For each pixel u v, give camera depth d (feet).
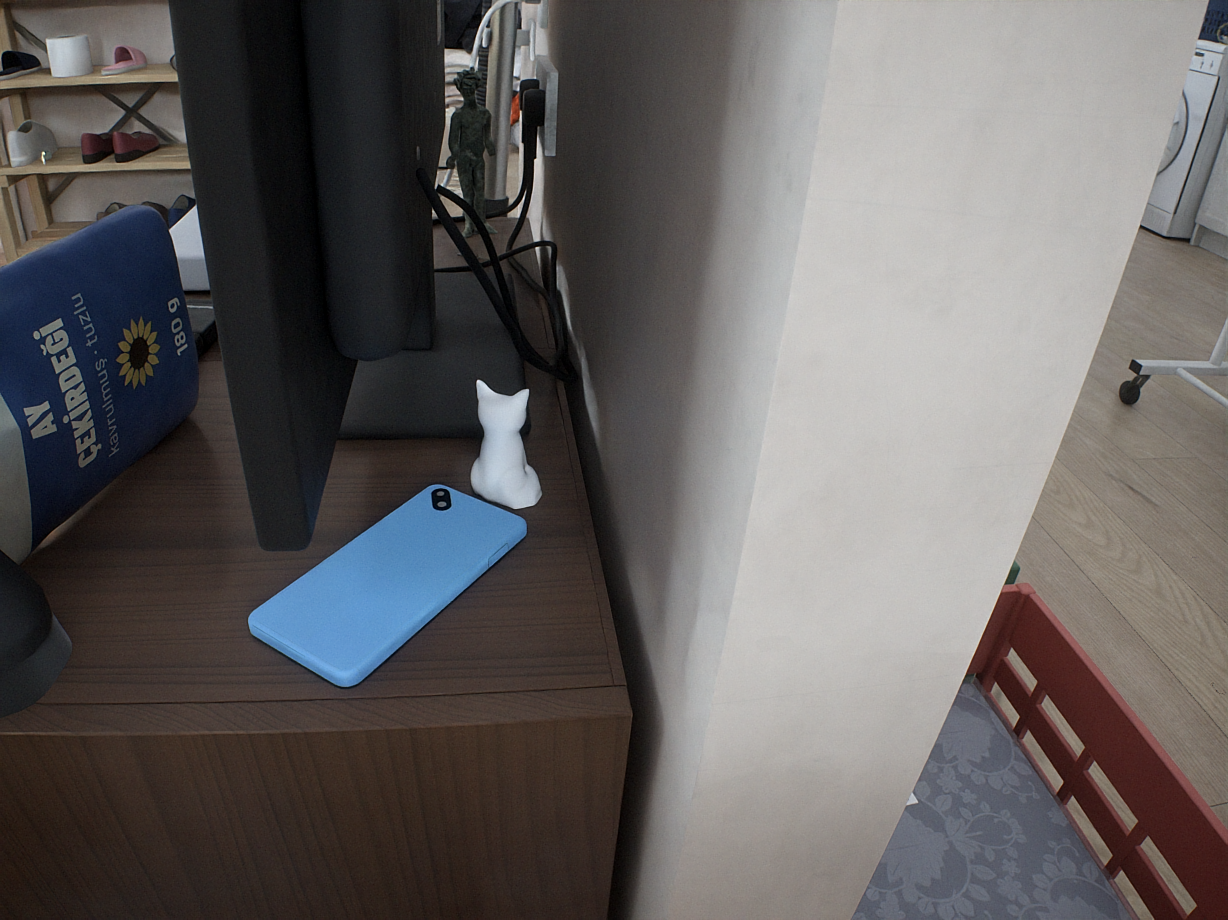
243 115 0.789
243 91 0.778
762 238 0.756
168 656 1.220
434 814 1.263
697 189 0.974
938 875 2.287
